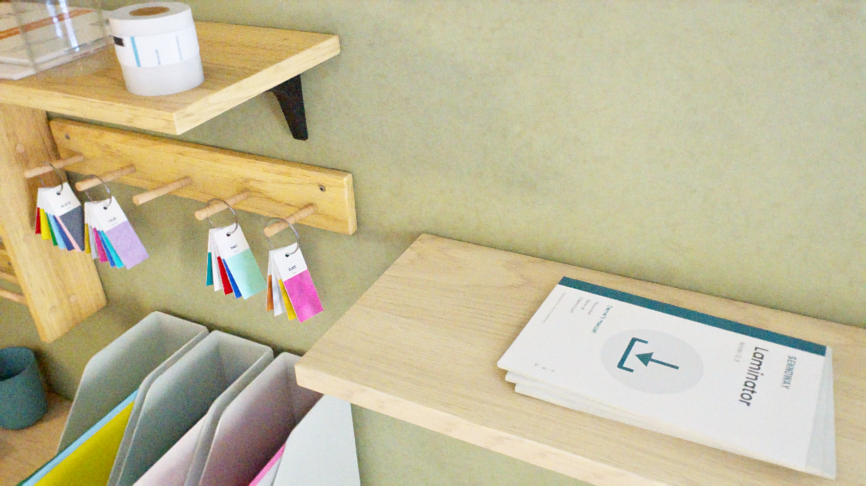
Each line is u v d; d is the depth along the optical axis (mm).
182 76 558
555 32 599
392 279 687
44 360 1300
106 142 899
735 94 559
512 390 550
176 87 558
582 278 677
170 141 858
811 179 564
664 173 615
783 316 617
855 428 505
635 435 507
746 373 538
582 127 628
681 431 498
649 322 595
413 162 727
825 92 531
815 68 526
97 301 1088
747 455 486
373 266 821
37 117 939
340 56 705
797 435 484
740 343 568
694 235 630
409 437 940
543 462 509
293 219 755
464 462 914
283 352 973
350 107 729
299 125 751
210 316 1008
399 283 680
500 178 690
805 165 561
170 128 531
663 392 524
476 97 660
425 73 672
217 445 858
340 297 870
